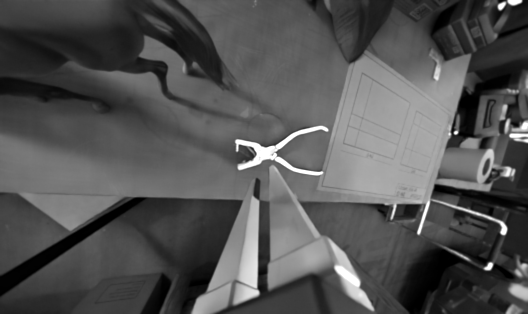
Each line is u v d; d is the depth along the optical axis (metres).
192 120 0.163
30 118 0.118
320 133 0.227
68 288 0.833
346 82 0.226
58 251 0.299
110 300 0.787
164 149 0.158
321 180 0.242
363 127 0.255
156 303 0.961
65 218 0.550
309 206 1.376
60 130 0.127
